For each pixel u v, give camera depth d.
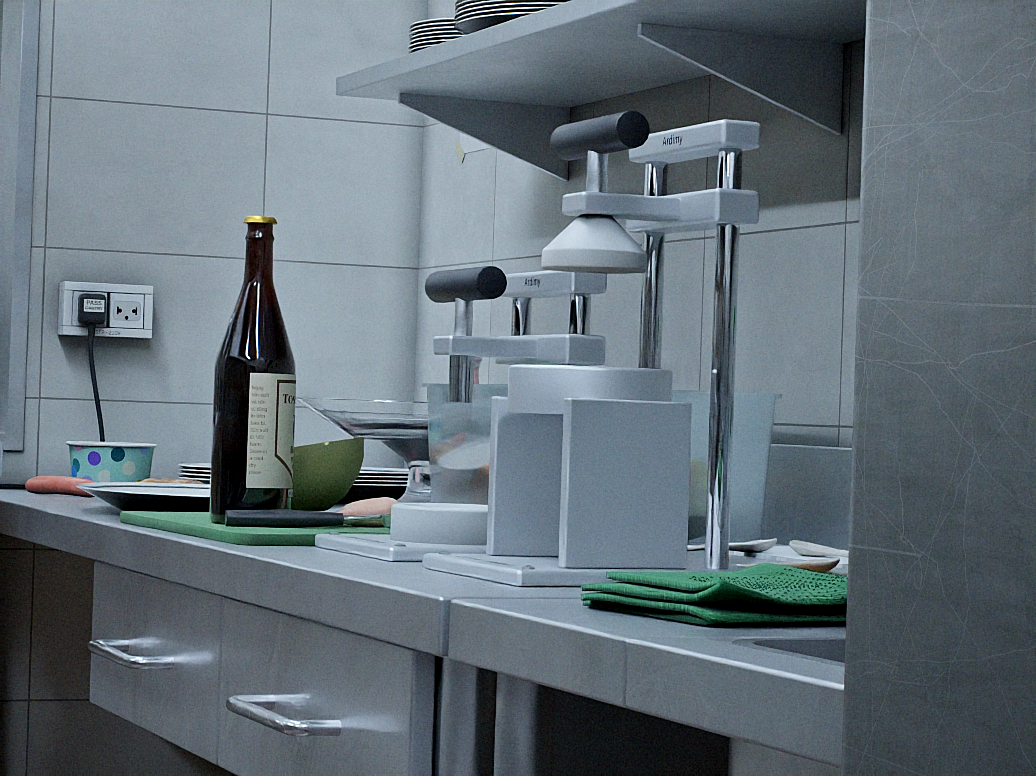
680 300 2.805
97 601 2.560
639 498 1.845
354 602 1.823
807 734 1.221
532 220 3.193
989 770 0.767
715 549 1.875
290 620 1.988
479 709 1.704
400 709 1.758
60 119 3.355
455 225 3.434
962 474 0.786
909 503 0.814
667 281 2.836
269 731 2.027
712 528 1.876
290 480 2.341
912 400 0.814
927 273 0.809
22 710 3.338
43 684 3.349
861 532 0.841
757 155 2.653
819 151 2.534
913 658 0.808
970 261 0.786
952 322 0.795
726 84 2.723
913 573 0.810
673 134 1.937
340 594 1.851
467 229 3.393
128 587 2.449
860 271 0.849
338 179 3.509
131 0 3.392
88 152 3.370
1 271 3.392
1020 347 0.760
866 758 0.832
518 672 1.546
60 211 3.355
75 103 3.363
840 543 2.430
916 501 0.810
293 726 1.859
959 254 0.792
